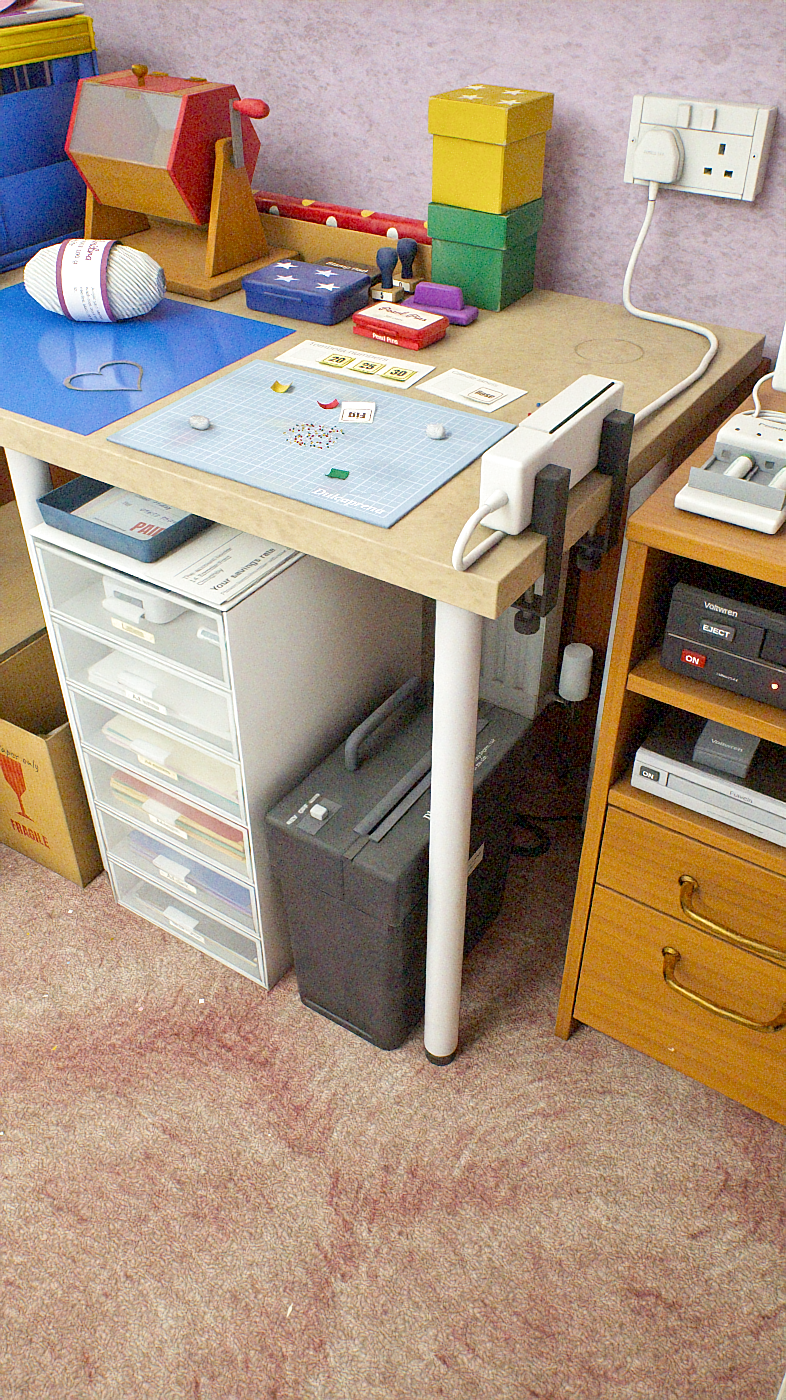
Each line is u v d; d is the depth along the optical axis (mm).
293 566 1118
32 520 1189
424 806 1199
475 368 1122
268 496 909
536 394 1071
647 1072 1316
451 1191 1202
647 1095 1292
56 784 1420
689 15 1123
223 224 1283
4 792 1513
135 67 1231
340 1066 1323
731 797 1023
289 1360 1069
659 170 1161
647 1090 1297
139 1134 1254
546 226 1324
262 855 1270
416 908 1186
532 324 1221
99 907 1517
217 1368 1064
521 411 1040
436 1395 1046
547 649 1564
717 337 1190
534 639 1542
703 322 1226
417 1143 1245
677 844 1074
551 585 888
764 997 1118
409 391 1077
